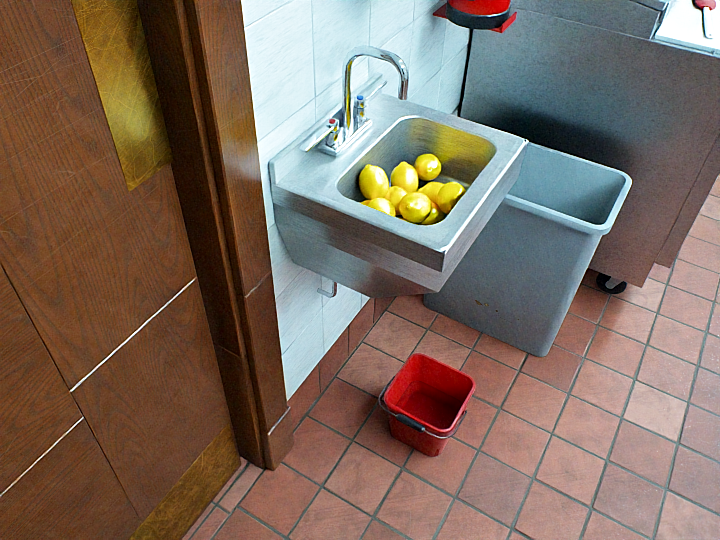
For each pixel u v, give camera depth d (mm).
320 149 1227
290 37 1048
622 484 1676
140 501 1298
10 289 813
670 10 1652
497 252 1772
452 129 1315
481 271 1855
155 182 974
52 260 855
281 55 1045
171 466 1356
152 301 1080
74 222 863
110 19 788
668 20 1606
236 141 986
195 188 1032
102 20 778
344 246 1165
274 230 1248
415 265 1094
